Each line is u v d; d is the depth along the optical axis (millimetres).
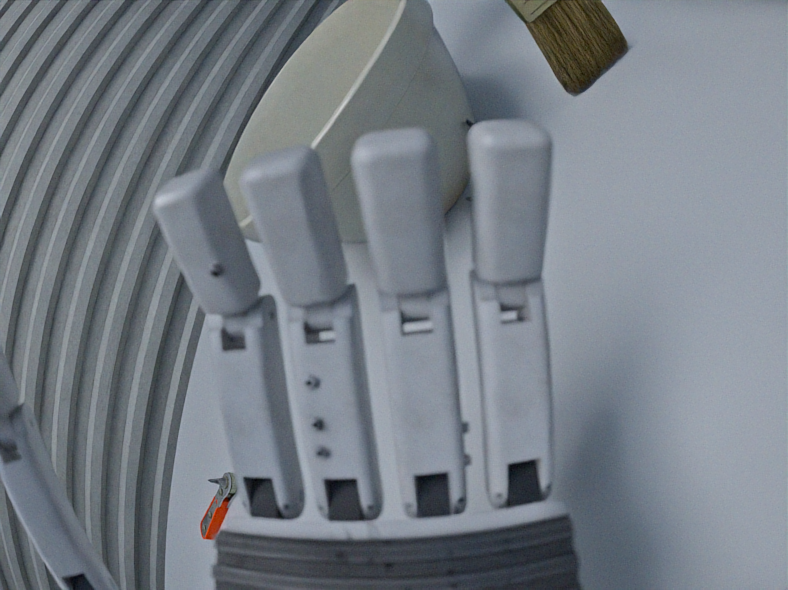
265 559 61
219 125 622
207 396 477
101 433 498
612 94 174
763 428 85
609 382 142
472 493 171
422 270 71
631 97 164
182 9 505
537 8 145
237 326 81
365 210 64
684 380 118
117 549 498
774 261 96
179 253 66
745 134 111
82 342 484
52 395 445
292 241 66
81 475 471
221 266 69
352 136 147
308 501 258
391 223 64
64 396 453
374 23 227
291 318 80
